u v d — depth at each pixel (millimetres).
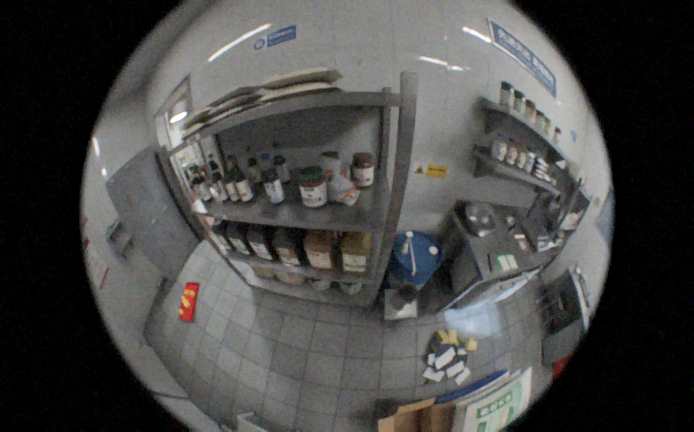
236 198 685
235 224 848
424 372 704
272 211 640
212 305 1118
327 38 458
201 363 525
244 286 1382
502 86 327
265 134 851
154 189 916
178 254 1352
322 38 457
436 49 408
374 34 422
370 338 1034
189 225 1814
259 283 1288
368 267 907
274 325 1099
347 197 659
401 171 411
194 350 604
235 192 669
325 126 804
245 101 436
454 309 1109
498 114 468
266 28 365
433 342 870
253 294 1324
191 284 1236
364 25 387
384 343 986
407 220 1165
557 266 601
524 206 858
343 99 312
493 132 613
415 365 778
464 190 923
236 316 1096
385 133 756
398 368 786
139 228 660
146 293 658
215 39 300
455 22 221
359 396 611
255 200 715
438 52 417
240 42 396
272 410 402
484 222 887
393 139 806
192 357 520
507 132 568
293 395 583
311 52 518
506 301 953
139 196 655
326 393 635
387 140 779
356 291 1223
